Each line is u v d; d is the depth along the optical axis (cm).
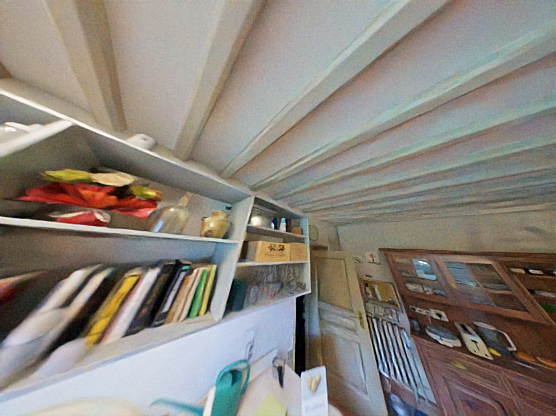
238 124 68.6
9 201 38.3
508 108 53.9
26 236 45.5
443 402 109.5
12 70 51.9
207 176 67.8
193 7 35.5
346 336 147.3
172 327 45.4
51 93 59.4
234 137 77.0
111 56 45.2
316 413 62.0
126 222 63.8
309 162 86.8
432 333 132.8
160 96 57.8
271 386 75.8
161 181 76.1
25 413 37.1
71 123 40.1
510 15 33.7
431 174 90.1
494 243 153.7
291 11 35.1
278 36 39.4
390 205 149.9
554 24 33.4
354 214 203.3
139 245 64.4
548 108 48.5
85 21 35.9
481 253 138.6
